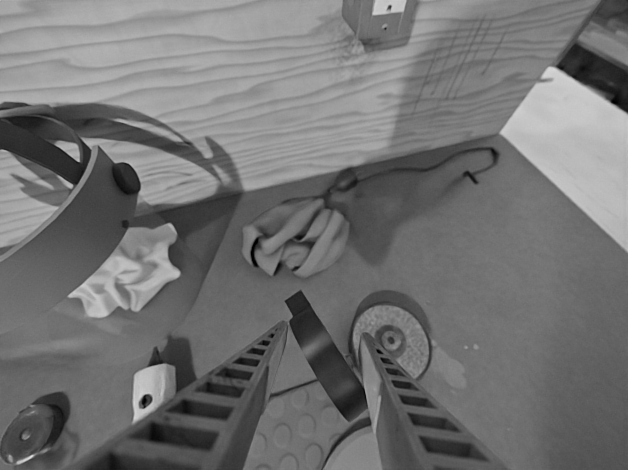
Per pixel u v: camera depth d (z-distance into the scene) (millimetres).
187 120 324
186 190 417
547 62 432
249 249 345
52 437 268
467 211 442
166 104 301
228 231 415
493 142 539
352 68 335
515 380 309
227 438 61
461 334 336
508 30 360
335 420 282
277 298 358
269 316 345
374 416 100
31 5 208
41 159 178
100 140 311
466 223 429
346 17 269
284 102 345
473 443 70
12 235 384
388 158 510
